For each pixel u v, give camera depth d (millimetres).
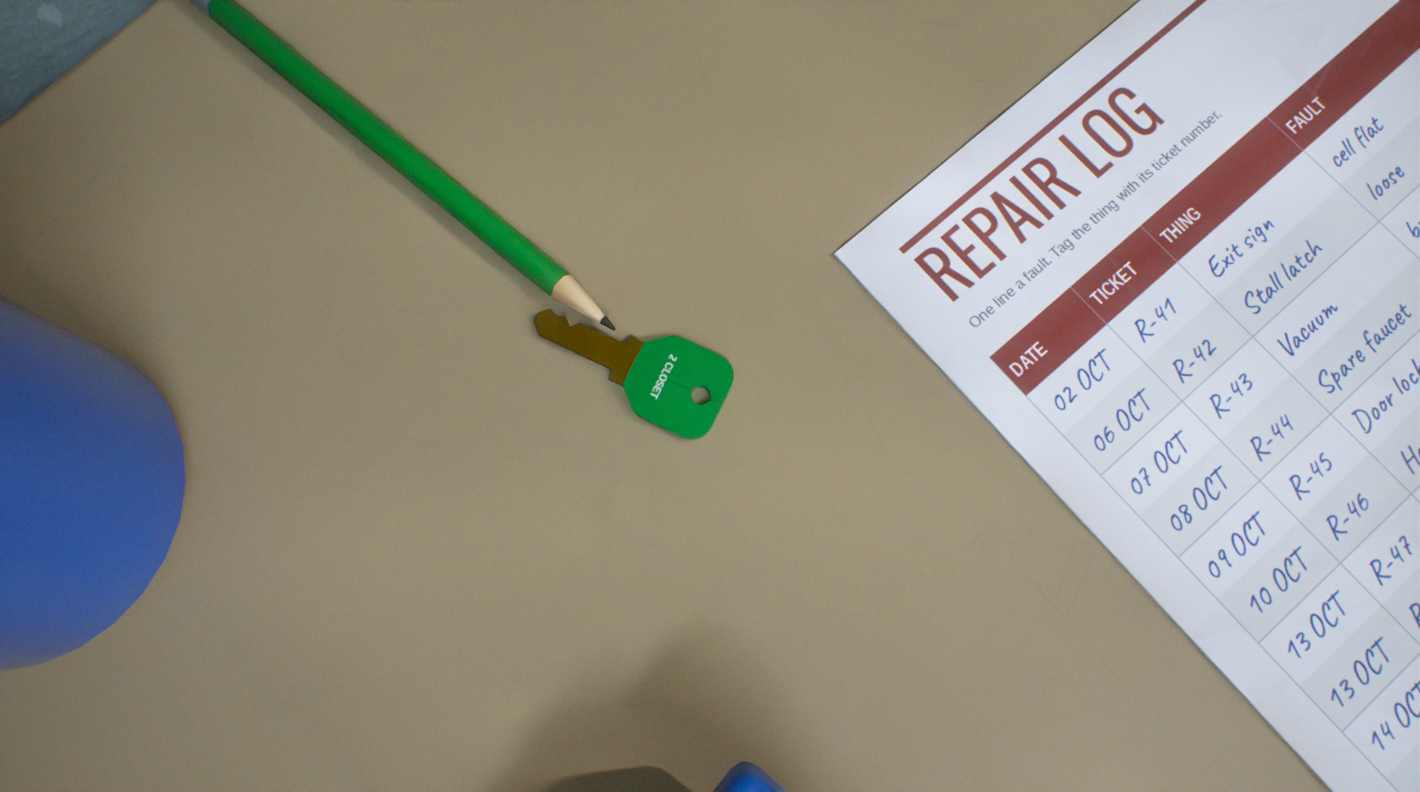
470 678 243
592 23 282
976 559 248
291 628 246
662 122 275
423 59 280
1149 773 237
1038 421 254
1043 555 248
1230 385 256
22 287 266
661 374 257
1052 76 276
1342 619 243
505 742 239
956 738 239
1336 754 236
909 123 274
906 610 245
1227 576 245
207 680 243
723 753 239
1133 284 262
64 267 267
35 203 271
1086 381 257
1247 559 246
